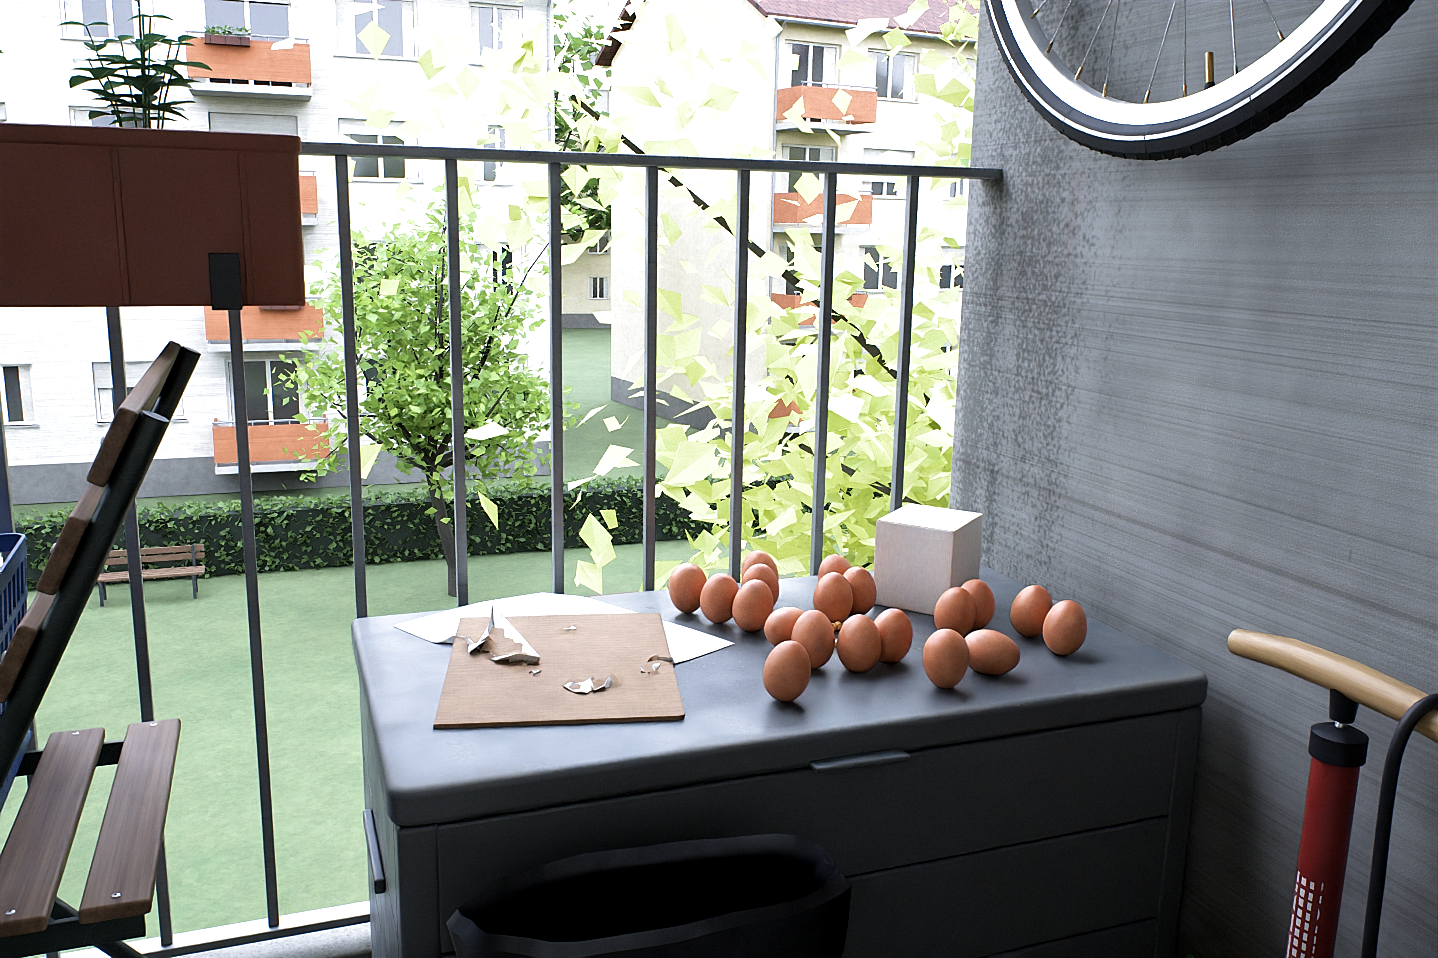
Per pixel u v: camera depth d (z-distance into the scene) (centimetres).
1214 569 119.3
